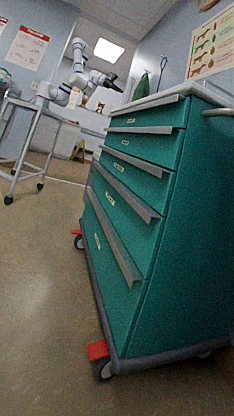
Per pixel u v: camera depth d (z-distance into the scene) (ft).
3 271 1.665
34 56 5.897
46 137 9.641
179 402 0.932
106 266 1.457
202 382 1.060
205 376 1.100
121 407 0.850
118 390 0.921
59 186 5.131
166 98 1.350
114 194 1.856
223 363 1.186
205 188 1.190
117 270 1.278
